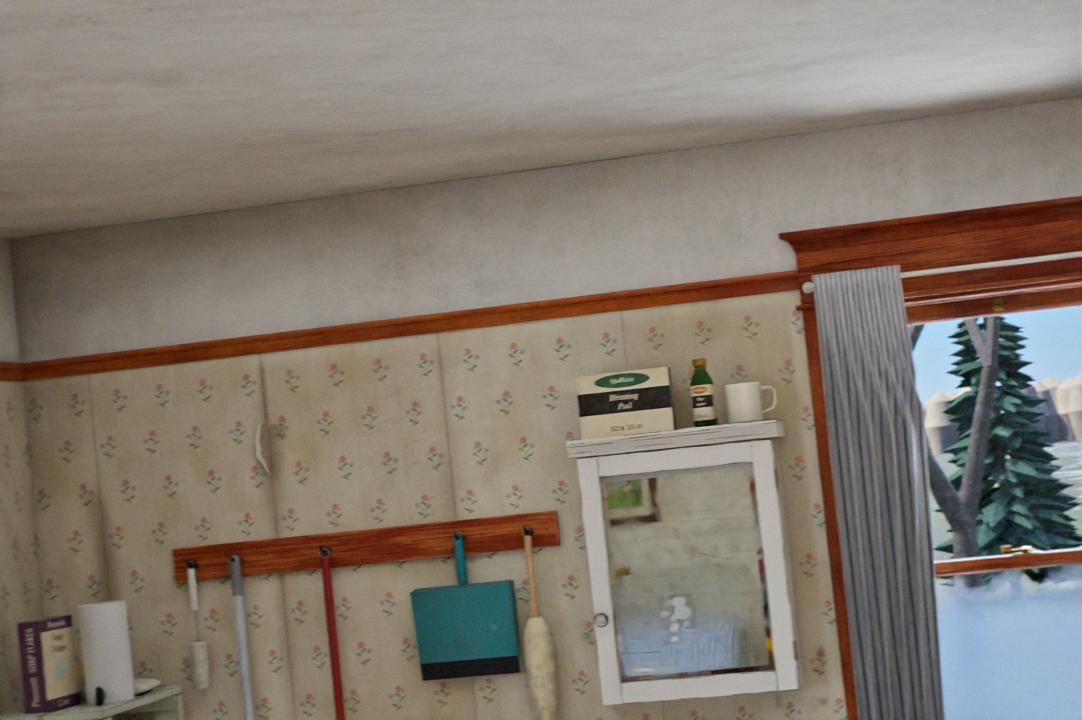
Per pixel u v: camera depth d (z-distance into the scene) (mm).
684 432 4931
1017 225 4922
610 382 5026
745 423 4903
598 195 5148
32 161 4330
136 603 5362
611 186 5142
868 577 4939
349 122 4257
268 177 4872
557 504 5148
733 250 5078
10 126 3928
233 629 5307
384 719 5221
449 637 5124
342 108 4095
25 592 5324
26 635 4919
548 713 5075
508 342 5184
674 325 5102
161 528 5354
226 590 5314
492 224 5200
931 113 4947
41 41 3263
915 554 4917
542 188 5177
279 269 5309
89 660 4985
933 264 4960
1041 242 4911
